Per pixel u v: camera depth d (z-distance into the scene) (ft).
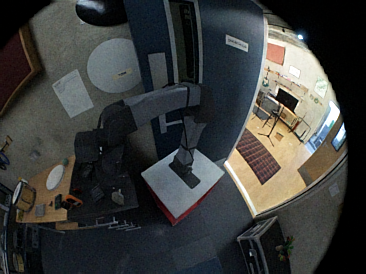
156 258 3.125
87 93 1.698
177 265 2.845
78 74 1.304
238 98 2.034
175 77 1.502
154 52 1.093
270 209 2.386
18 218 1.347
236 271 2.059
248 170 4.560
